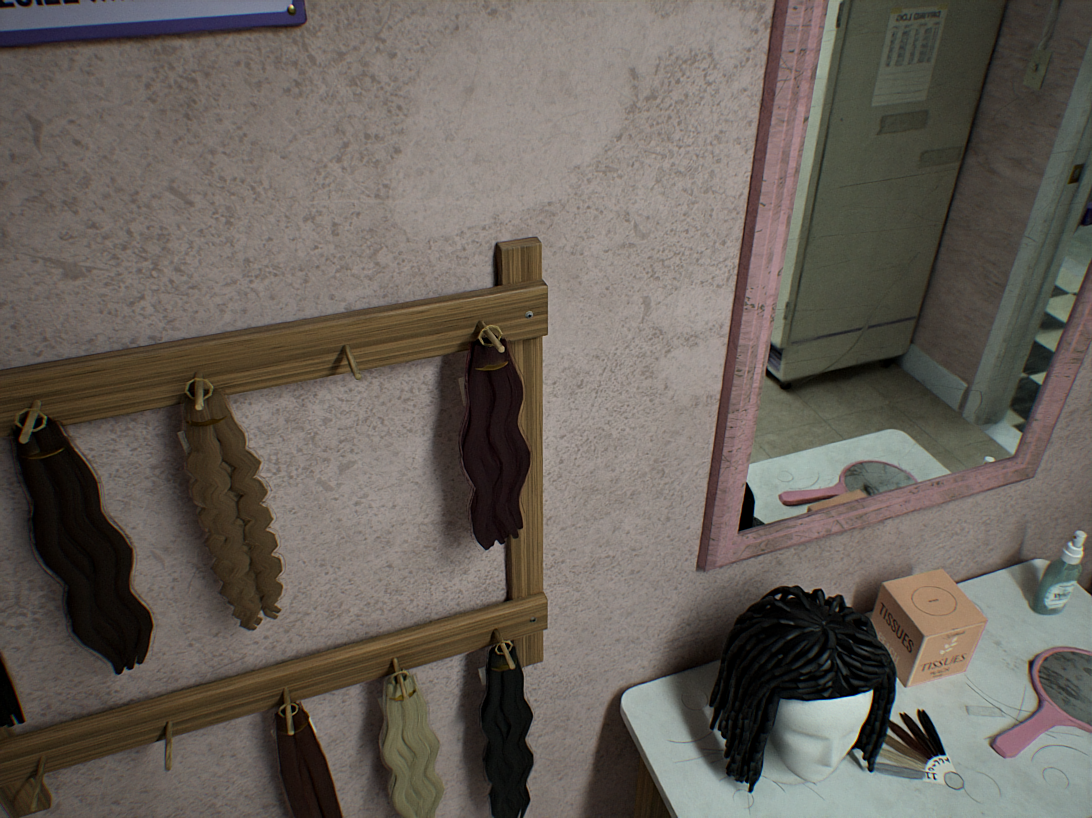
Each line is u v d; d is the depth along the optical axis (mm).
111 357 794
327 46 743
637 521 1211
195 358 817
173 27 686
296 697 1116
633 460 1143
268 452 944
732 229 994
